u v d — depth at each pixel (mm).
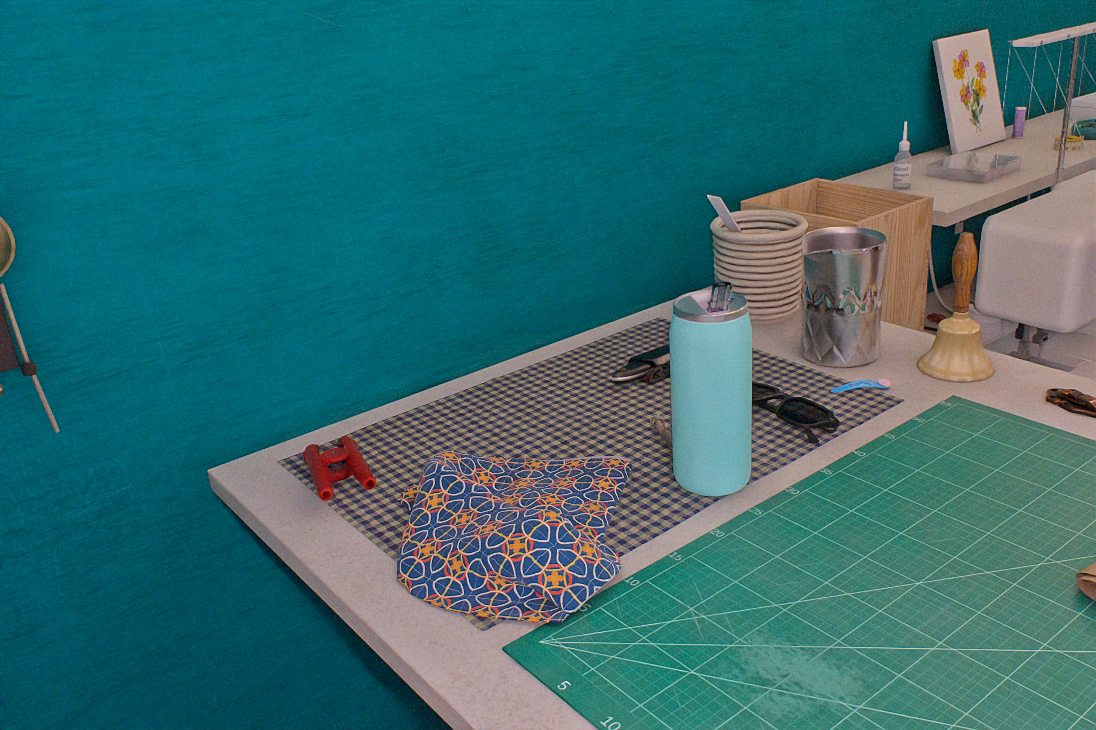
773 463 973
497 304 1293
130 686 1115
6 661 1022
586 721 675
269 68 1028
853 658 708
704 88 1421
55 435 993
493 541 808
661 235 1446
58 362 976
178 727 1167
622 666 718
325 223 1113
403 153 1150
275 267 1090
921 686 678
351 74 1085
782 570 810
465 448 1048
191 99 988
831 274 1125
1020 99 1964
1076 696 660
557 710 686
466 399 1159
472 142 1204
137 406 1036
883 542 835
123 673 1106
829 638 730
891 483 920
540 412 1113
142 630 1106
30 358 959
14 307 938
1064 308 1239
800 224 1284
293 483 1008
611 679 707
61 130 923
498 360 1319
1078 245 1206
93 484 1029
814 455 984
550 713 684
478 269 1260
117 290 993
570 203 1324
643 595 793
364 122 1110
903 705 663
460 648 754
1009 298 1291
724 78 1441
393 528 913
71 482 1015
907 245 1409
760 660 713
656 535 872
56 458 999
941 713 654
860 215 1514
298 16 1032
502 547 801
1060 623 727
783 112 1540
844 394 1100
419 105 1146
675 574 815
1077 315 1241
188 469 1090
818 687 683
